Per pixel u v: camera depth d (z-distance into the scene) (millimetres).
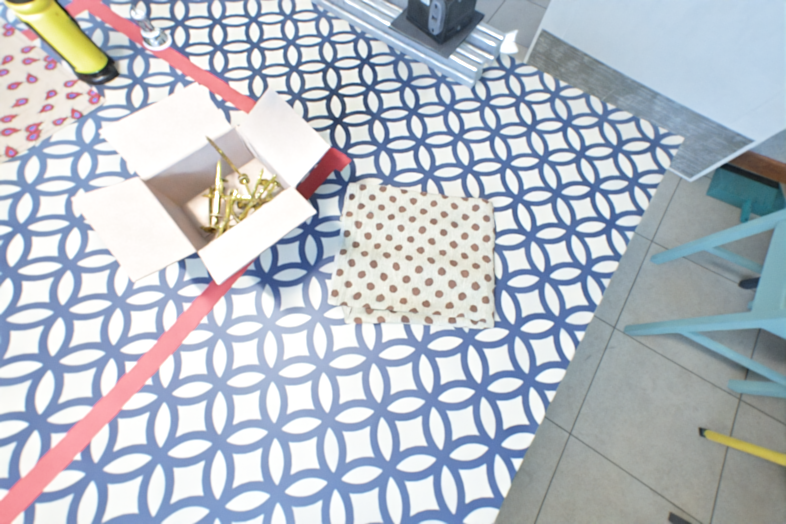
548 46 1333
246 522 363
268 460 383
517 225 494
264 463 382
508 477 385
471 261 459
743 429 1063
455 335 437
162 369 412
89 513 365
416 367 422
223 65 582
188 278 452
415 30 561
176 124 423
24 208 479
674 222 1302
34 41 580
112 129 405
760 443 1053
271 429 393
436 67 586
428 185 513
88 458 380
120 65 572
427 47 552
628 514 976
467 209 488
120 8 614
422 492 377
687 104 1176
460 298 441
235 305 442
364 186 496
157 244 365
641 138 555
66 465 378
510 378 421
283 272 459
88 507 366
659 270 1232
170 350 420
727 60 1041
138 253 356
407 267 453
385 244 470
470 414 406
